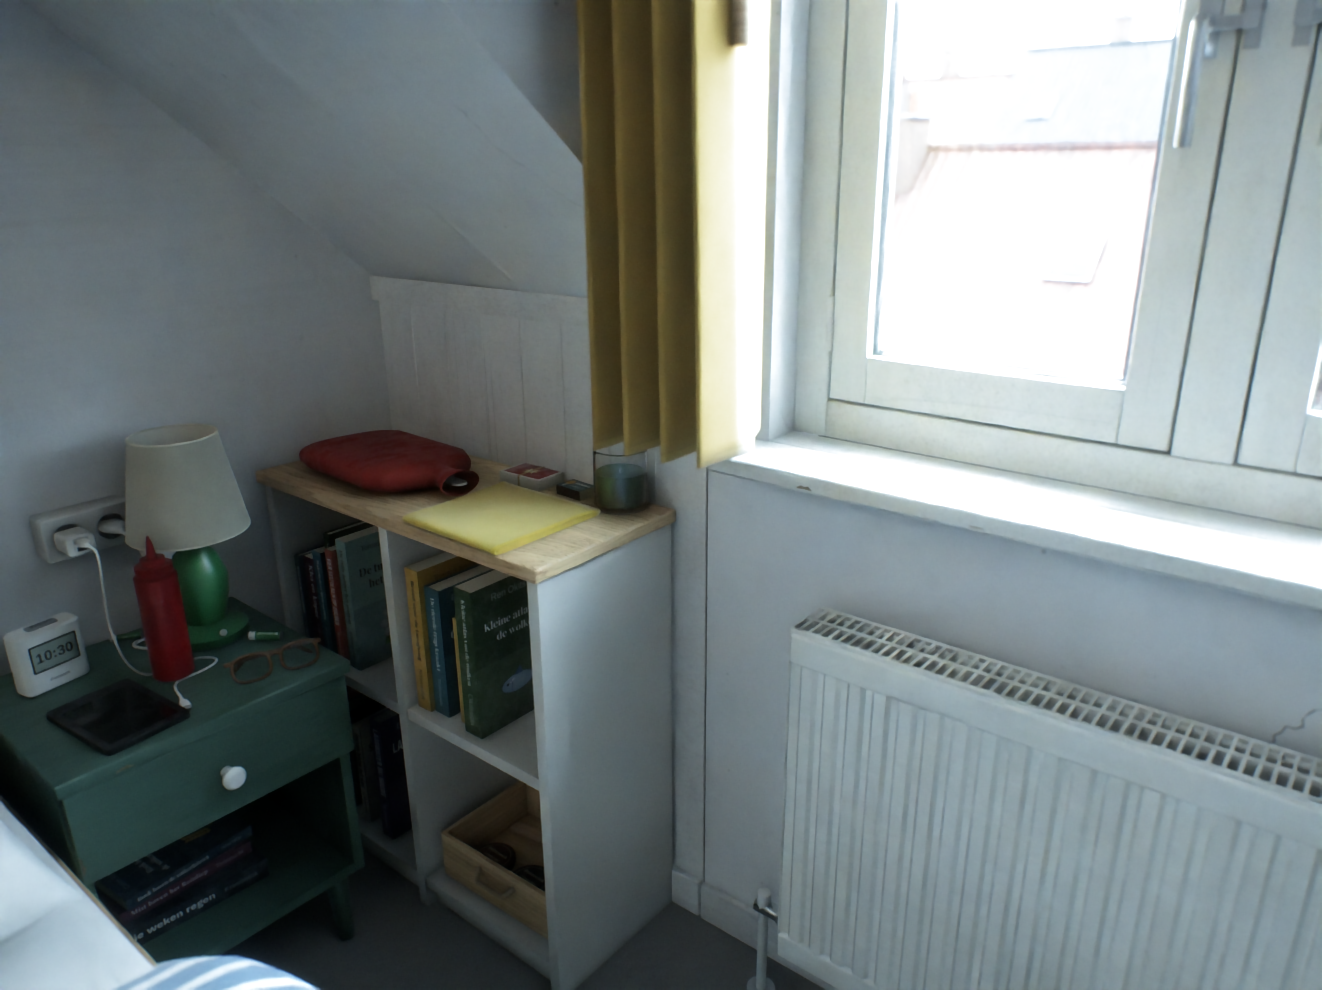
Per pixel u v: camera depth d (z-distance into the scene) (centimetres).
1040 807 104.4
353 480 147.9
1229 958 95.4
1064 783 102.5
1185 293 98.0
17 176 128.2
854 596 126.3
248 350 158.4
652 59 94.2
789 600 133.4
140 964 86.6
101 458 143.9
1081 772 100.3
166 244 144.9
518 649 145.9
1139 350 102.2
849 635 118.8
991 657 116.0
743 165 94.7
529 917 150.9
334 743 142.0
